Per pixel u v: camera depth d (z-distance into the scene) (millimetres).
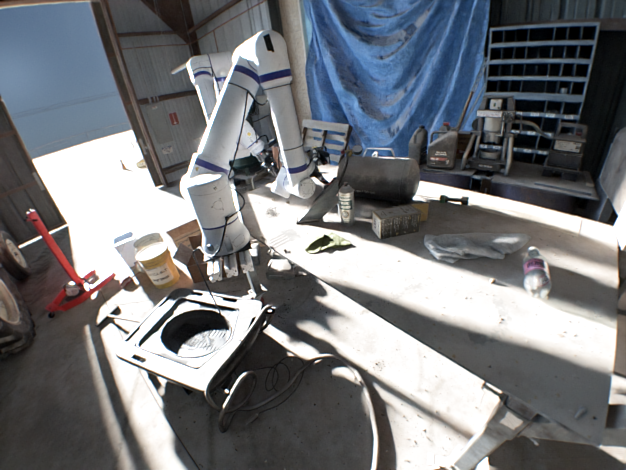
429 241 881
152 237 2656
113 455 1116
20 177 3760
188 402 1372
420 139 1849
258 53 823
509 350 529
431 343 583
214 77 1525
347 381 1395
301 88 4145
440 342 581
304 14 3399
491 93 2175
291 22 3603
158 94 5099
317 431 1181
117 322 2010
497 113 1377
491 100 1372
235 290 2211
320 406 1292
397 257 890
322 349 1601
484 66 2315
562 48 1807
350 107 3519
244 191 4548
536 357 500
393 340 1586
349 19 2875
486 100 1391
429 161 1726
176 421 1277
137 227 3820
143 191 5780
